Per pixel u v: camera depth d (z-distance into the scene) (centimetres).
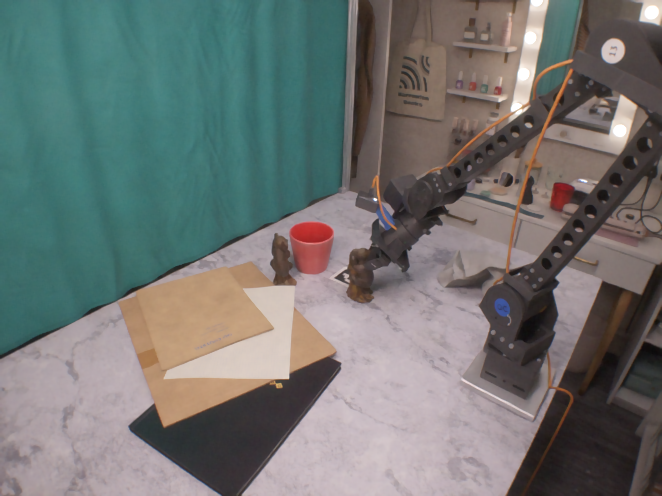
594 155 176.9
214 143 101.2
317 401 71.2
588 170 180.8
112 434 64.0
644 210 168.4
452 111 211.8
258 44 101.2
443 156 224.6
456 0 189.1
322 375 74.3
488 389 71.7
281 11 102.3
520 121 59.3
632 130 163.6
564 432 163.3
